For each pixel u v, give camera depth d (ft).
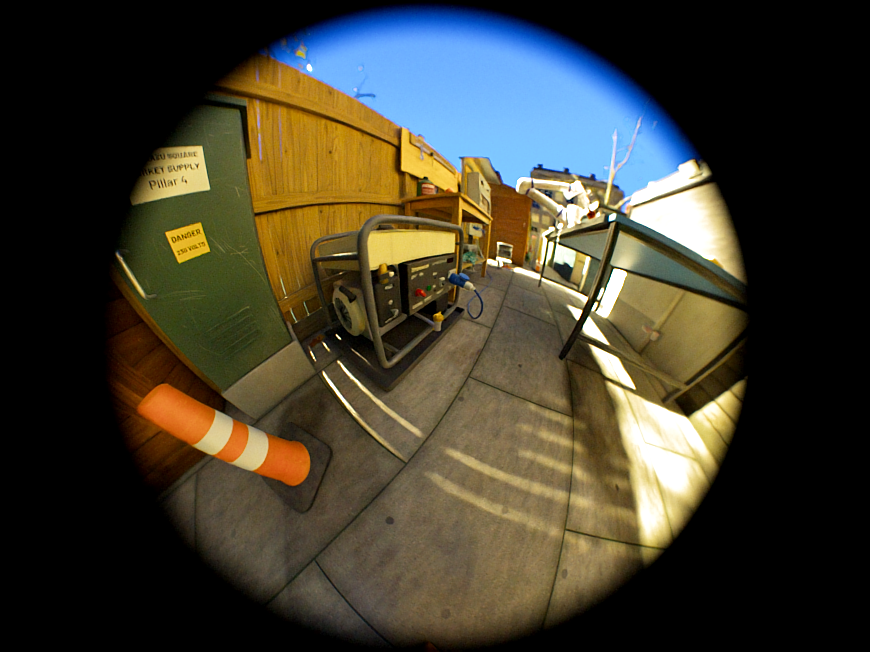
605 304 4.391
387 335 2.851
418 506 0.714
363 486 0.829
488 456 1.121
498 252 11.789
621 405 0.971
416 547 0.370
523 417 1.446
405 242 1.553
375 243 1.235
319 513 0.466
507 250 11.319
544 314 3.788
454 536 0.447
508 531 0.395
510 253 11.293
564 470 0.704
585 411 1.203
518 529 0.384
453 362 2.337
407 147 2.092
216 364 0.563
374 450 1.198
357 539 0.364
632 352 1.924
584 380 1.668
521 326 3.190
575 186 1.620
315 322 2.813
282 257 1.666
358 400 1.721
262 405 1.120
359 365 2.208
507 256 10.827
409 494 0.818
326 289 2.732
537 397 1.650
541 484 0.684
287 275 1.898
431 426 1.494
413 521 0.582
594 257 3.485
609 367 1.736
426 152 2.549
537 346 2.580
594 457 0.640
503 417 1.505
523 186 2.638
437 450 1.243
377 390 1.884
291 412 1.326
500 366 2.225
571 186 1.722
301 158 0.900
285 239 1.563
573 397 1.471
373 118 1.106
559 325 3.282
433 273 2.215
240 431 0.361
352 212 2.459
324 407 1.537
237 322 0.771
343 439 1.238
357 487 0.806
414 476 0.989
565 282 9.852
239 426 0.378
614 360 1.862
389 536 0.439
